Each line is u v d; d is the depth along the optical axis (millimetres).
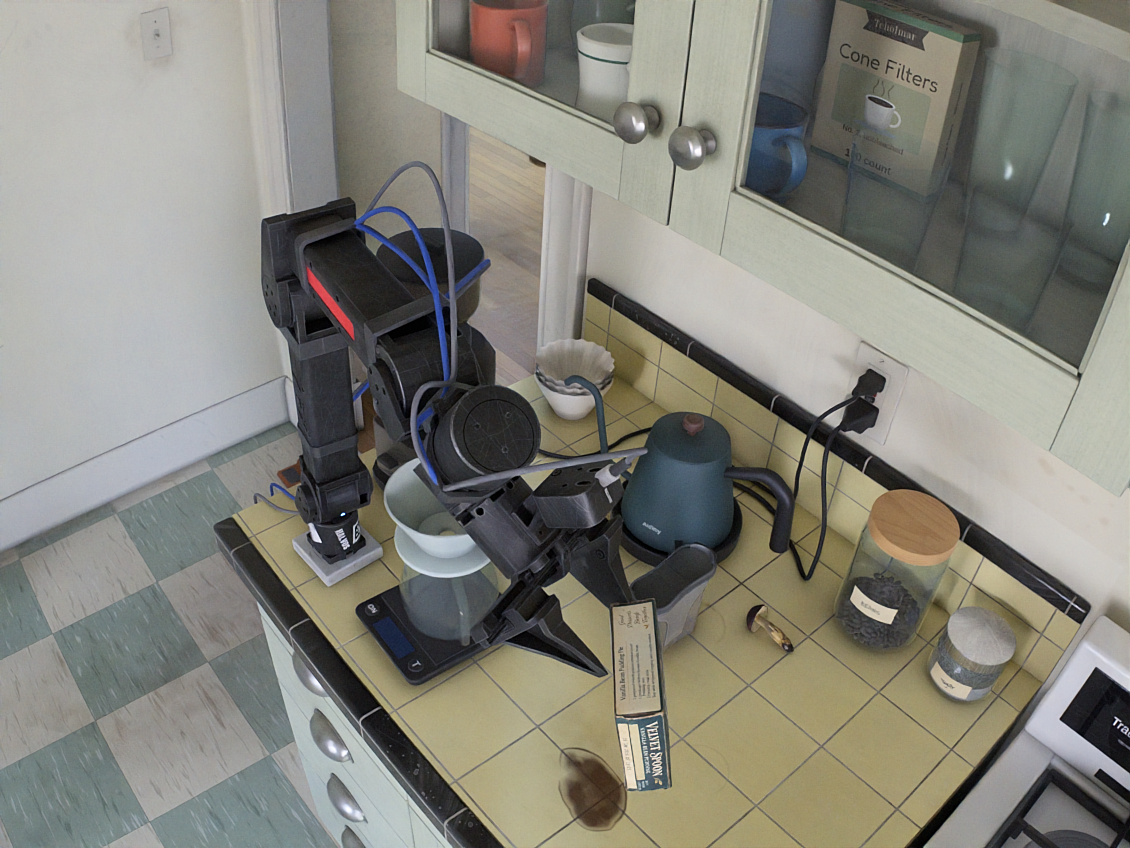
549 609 644
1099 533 921
